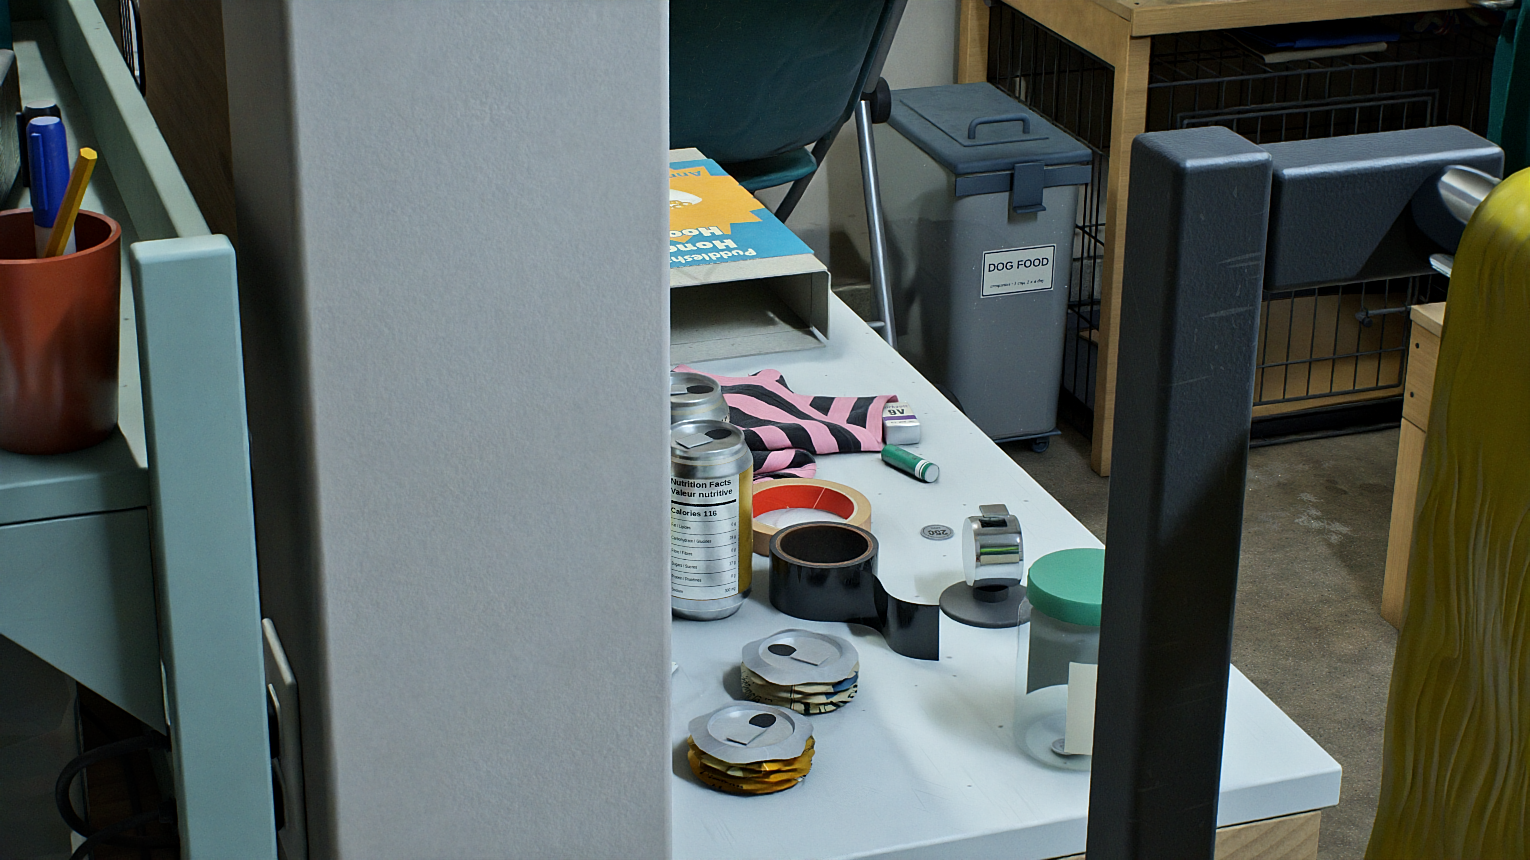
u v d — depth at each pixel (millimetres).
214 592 1153
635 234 1150
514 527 1182
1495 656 601
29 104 1138
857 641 1776
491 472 1169
